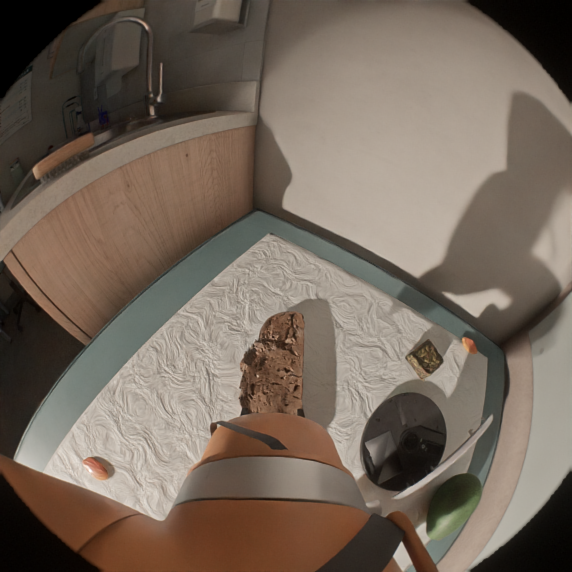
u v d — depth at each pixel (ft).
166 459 0.483
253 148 1.292
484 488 0.349
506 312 0.903
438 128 0.630
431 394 0.717
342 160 1.063
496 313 0.969
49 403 0.425
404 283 1.135
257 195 1.606
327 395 0.714
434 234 1.015
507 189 0.560
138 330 0.777
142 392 0.620
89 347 0.674
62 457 0.293
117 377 0.629
